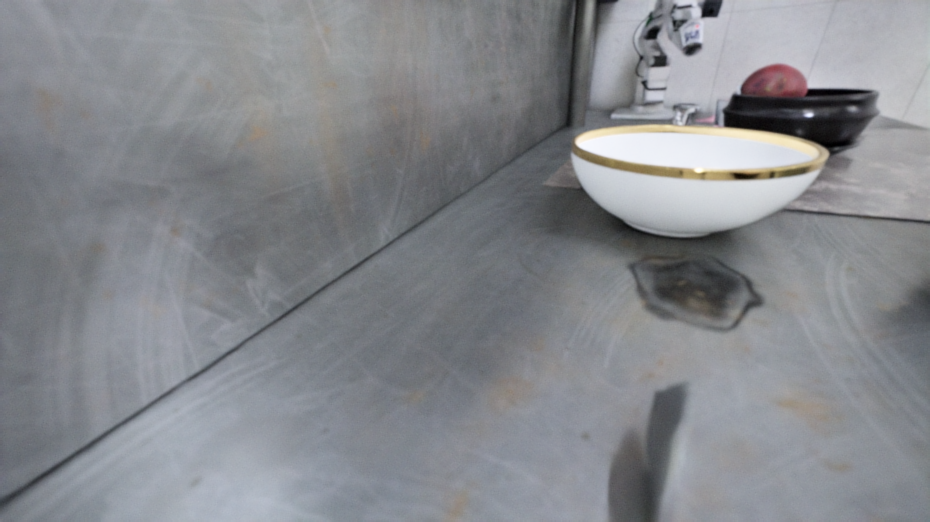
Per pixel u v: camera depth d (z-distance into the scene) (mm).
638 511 142
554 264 314
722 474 153
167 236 190
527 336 234
